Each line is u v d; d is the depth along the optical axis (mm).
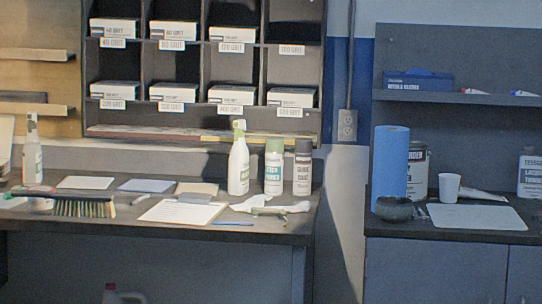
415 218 3344
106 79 3887
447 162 3813
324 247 3945
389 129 3394
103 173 3894
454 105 3773
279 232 3163
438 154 3810
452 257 3255
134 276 4029
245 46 3821
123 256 4018
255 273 3986
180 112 3887
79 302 4068
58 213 3266
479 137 3786
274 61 3822
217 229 3176
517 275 3248
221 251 3981
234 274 3994
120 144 3937
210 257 3990
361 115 3840
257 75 3837
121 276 4034
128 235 3202
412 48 3747
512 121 3766
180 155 3892
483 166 3805
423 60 3752
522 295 3258
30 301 4084
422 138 3805
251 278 3991
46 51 3744
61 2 3834
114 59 3870
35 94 3825
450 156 3808
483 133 3783
